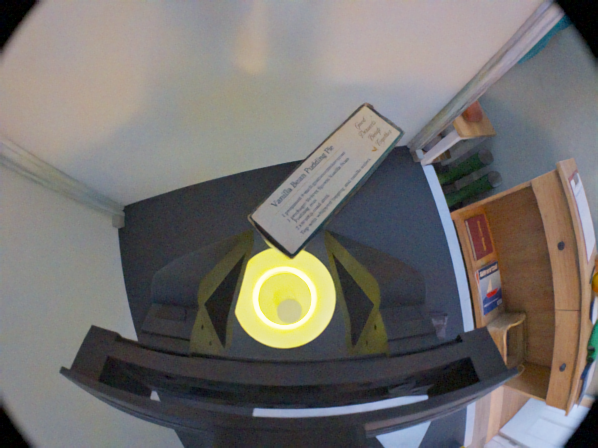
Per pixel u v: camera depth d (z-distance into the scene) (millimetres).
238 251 114
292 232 117
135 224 336
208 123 226
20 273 110
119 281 303
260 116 242
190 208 351
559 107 420
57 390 104
